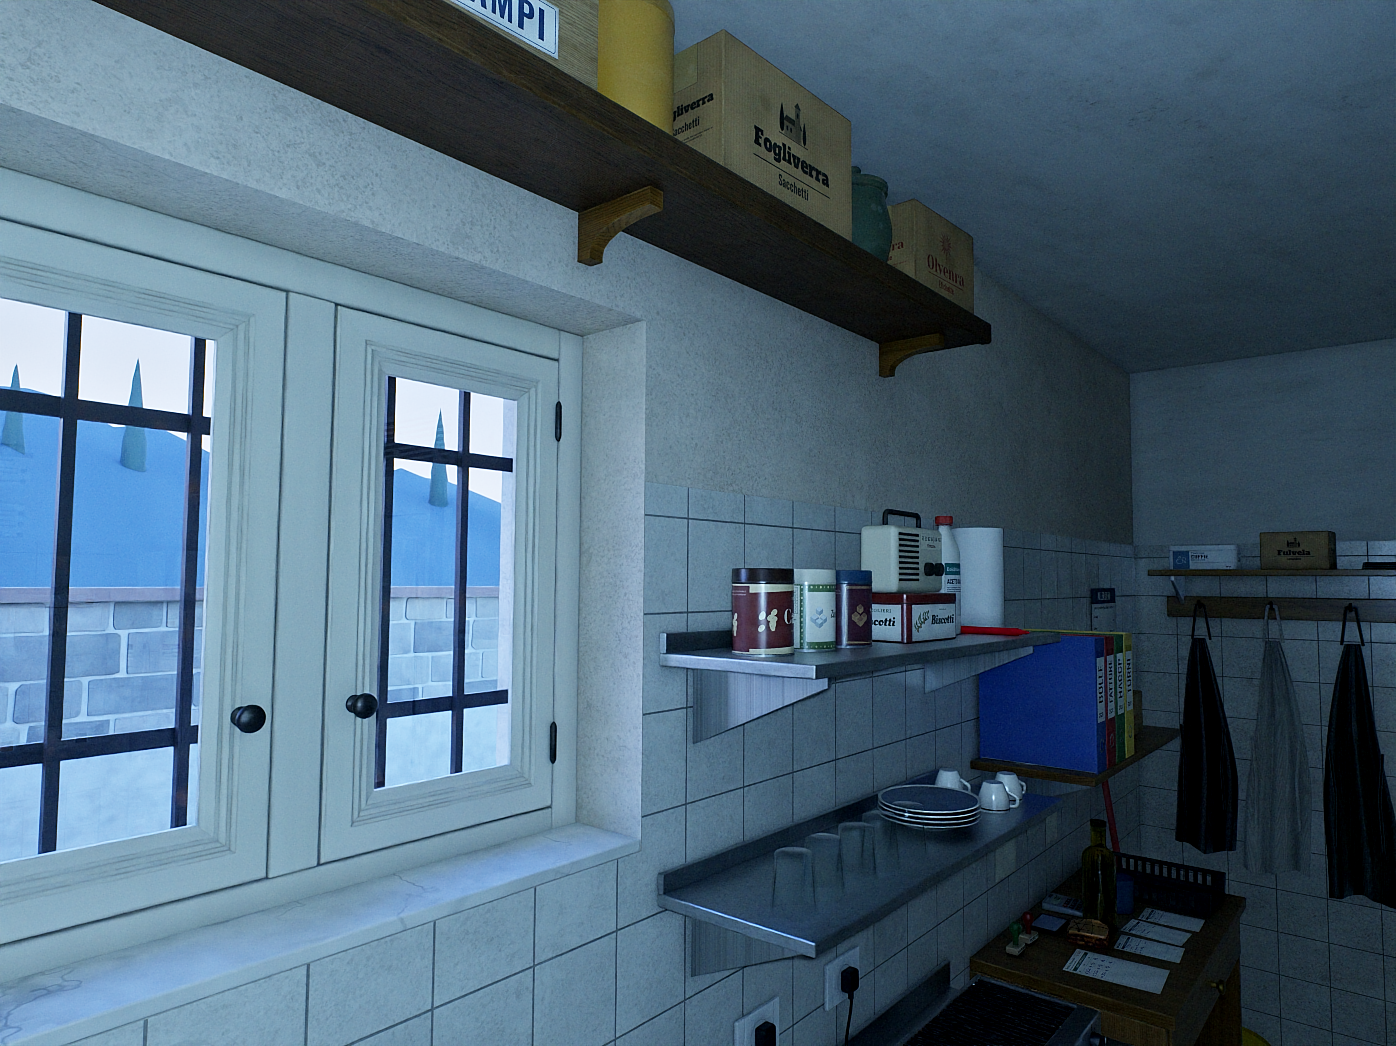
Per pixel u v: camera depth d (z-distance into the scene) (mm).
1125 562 3405
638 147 1048
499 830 1270
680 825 1361
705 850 1405
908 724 1960
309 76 904
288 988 892
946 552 1816
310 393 1075
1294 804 3093
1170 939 2281
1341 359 3108
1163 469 3458
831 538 1733
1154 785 3421
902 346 1877
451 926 1041
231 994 850
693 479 1416
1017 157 1747
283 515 1045
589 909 1210
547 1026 1147
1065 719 2107
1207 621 3286
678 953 1347
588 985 1204
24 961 841
